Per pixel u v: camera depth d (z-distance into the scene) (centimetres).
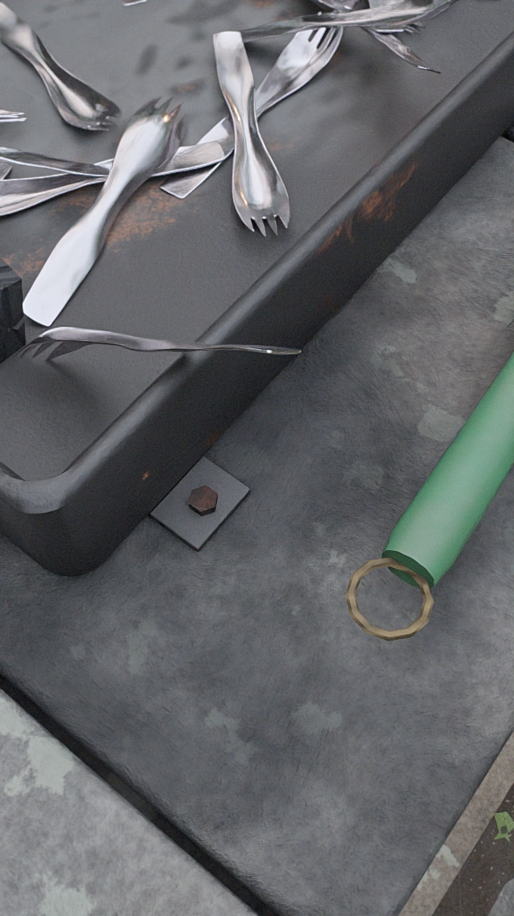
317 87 52.4
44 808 32.7
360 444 40.9
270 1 57.1
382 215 41.7
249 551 38.1
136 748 33.9
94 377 41.6
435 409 41.9
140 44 54.6
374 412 41.8
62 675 35.3
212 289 44.4
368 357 43.5
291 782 33.3
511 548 38.3
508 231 47.9
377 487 39.8
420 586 31.8
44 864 31.7
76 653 35.8
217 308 43.8
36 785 33.1
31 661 35.6
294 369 43.1
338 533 38.6
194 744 34.0
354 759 33.7
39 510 31.2
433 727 34.3
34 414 40.5
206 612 36.7
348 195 38.8
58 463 39.2
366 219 40.2
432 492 32.6
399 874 31.6
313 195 47.8
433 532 31.5
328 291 41.5
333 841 32.2
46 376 41.6
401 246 47.3
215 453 40.6
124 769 33.6
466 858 76.4
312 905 31.1
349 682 35.2
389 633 30.8
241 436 41.1
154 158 47.5
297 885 31.4
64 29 55.4
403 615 36.7
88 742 34.2
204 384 35.4
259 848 32.1
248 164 48.5
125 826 32.4
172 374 33.8
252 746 33.9
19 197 47.5
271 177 47.9
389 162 39.9
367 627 30.9
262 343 38.2
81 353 42.3
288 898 31.2
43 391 41.2
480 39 55.2
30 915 30.8
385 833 32.3
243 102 50.4
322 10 56.5
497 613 36.7
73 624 36.4
